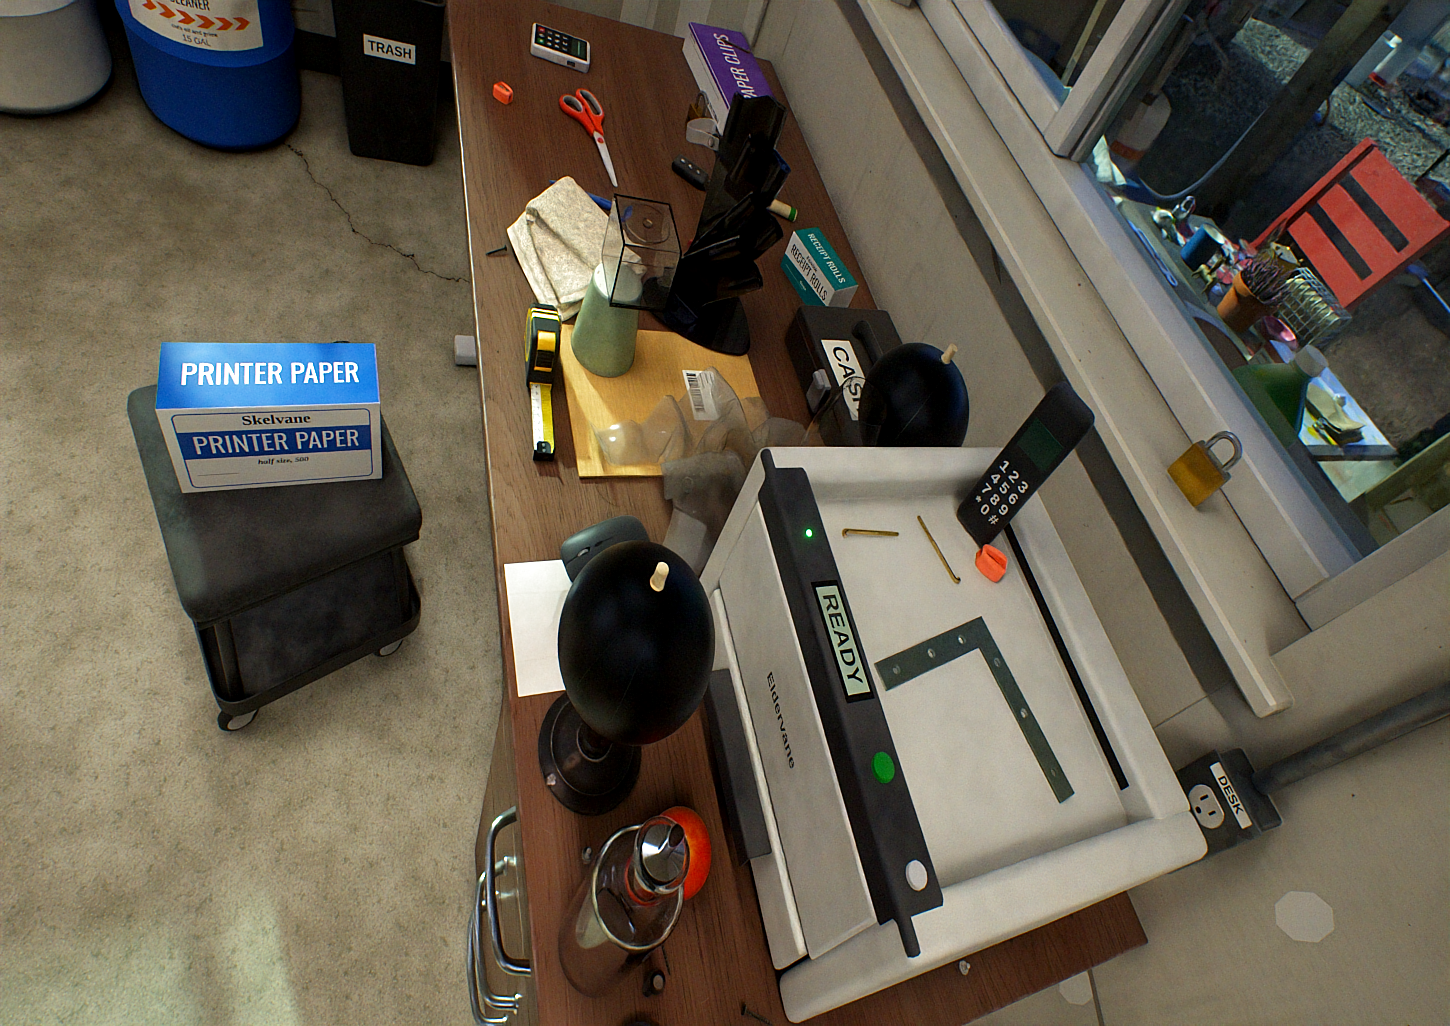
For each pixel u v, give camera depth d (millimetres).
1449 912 605
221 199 1868
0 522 1331
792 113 1536
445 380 1833
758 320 1149
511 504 827
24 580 1298
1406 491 2000
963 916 515
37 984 1057
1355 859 660
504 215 1064
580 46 1338
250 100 1884
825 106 1431
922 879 513
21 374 1475
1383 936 644
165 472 1067
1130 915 844
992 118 1154
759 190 977
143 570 1371
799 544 634
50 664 1249
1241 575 773
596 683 519
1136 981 854
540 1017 596
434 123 2122
